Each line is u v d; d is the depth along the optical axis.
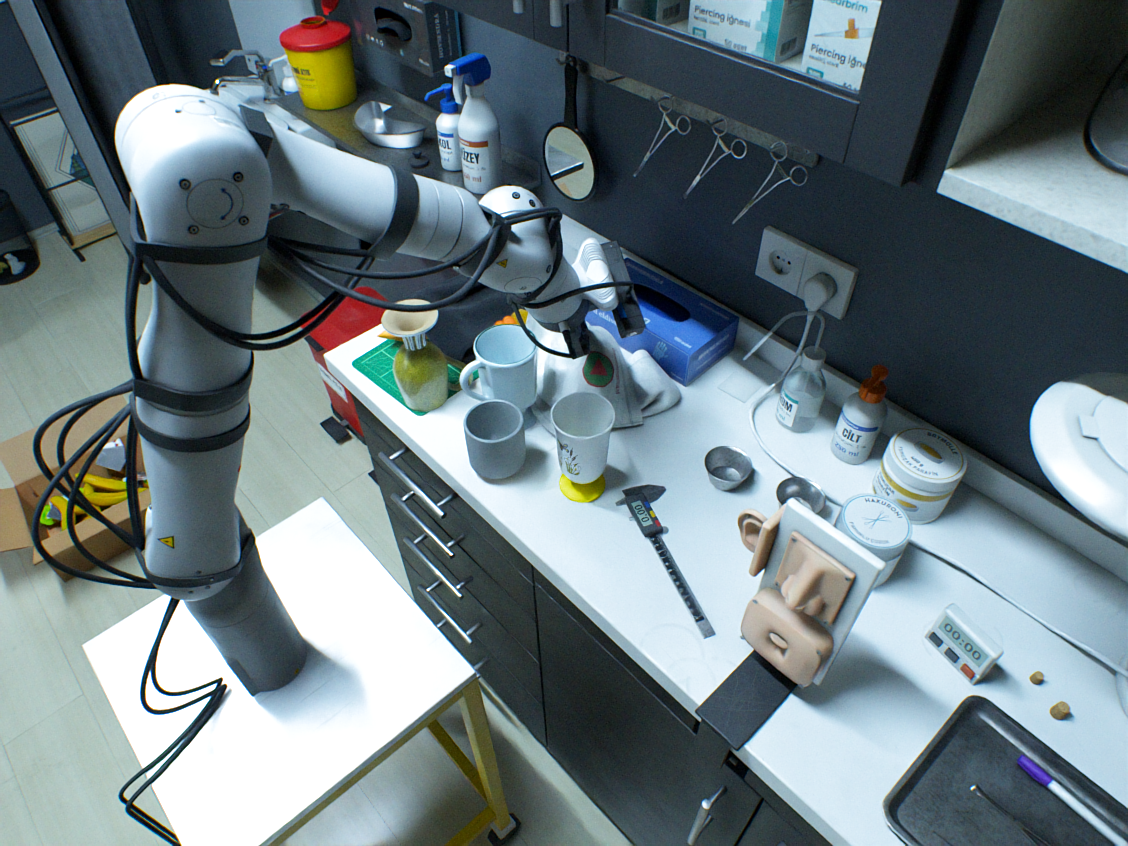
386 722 0.938
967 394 0.972
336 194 0.614
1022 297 0.852
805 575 0.689
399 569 1.996
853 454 1.037
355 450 2.289
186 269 0.529
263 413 2.404
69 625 1.888
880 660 0.852
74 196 3.041
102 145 2.131
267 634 0.893
